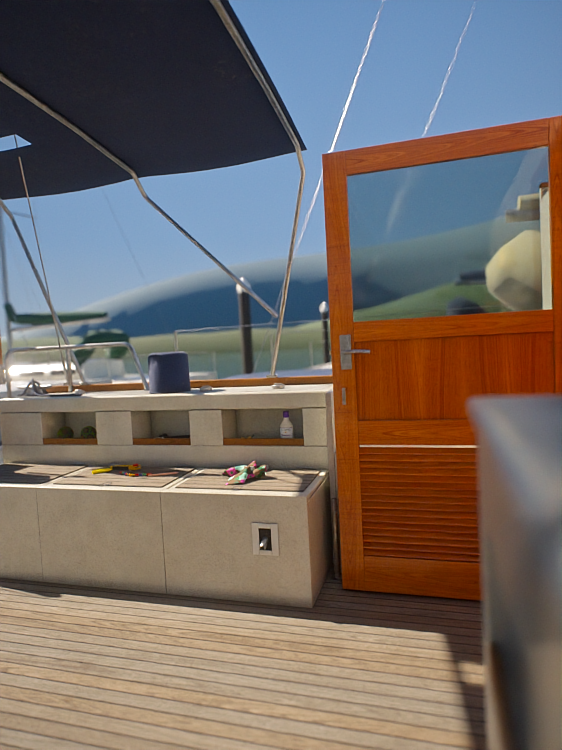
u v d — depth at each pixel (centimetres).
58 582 238.3
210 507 213.5
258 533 207.6
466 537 201.3
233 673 165.8
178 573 219.9
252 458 256.2
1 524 245.7
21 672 172.4
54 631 197.1
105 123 227.8
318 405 244.9
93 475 255.5
